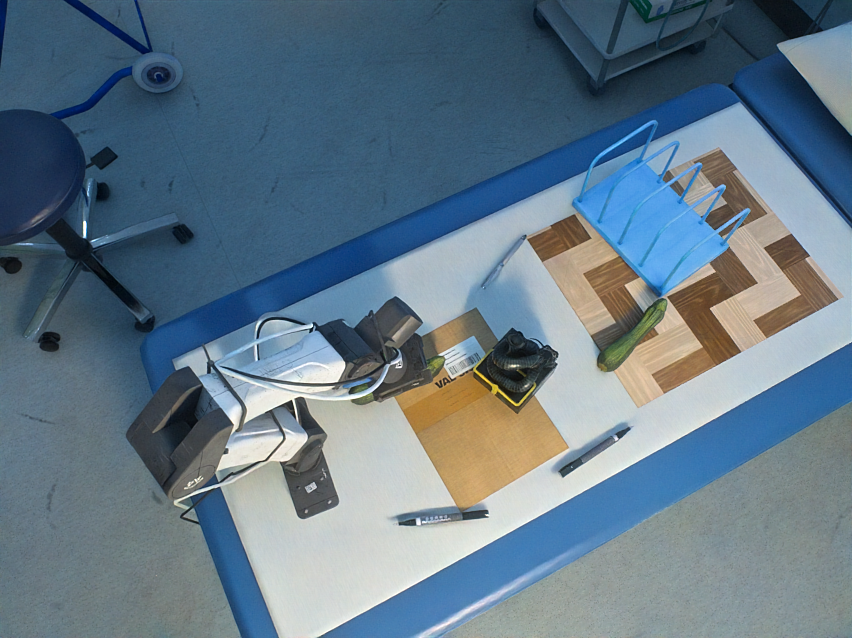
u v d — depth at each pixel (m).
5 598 1.590
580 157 1.331
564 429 1.109
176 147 2.109
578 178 1.304
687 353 1.156
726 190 1.286
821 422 1.736
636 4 2.017
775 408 1.124
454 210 1.289
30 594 1.593
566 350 1.164
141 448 0.728
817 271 1.215
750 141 1.335
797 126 1.356
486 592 1.019
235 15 2.331
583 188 1.218
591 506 1.063
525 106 2.156
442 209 1.291
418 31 2.290
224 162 2.083
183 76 2.224
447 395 1.130
